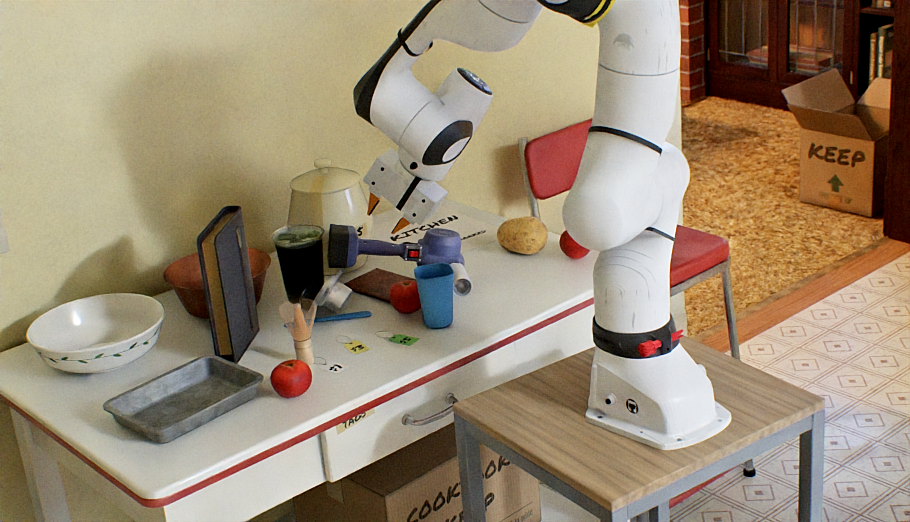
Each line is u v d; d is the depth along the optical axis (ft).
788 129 18.939
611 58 5.919
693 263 9.787
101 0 7.834
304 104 8.950
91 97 7.939
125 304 7.886
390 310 7.937
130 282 8.411
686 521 10.317
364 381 7.128
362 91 6.737
